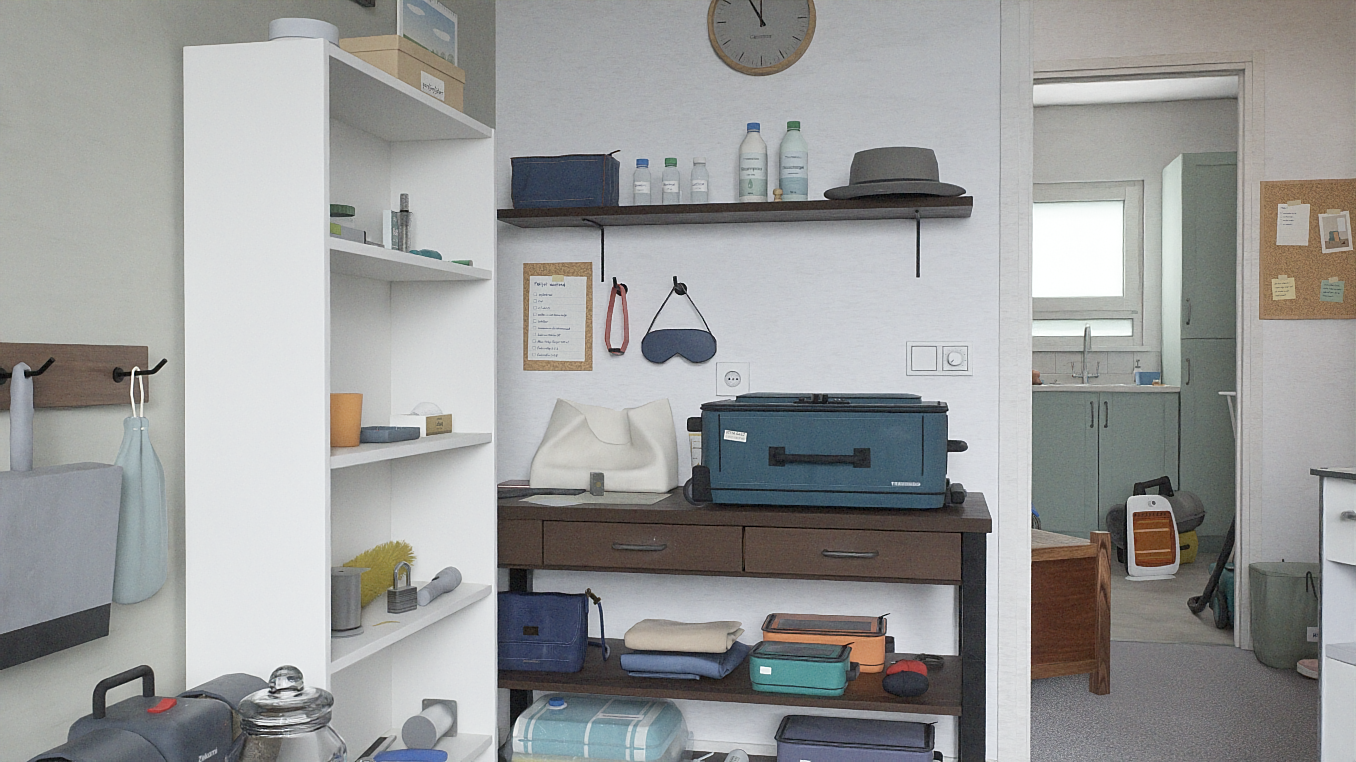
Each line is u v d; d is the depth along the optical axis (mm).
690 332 2857
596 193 2766
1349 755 1785
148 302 1687
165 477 1725
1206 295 6497
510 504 2500
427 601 2132
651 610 2933
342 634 1883
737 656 2621
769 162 2859
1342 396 4251
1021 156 2733
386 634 1910
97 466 1473
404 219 2258
